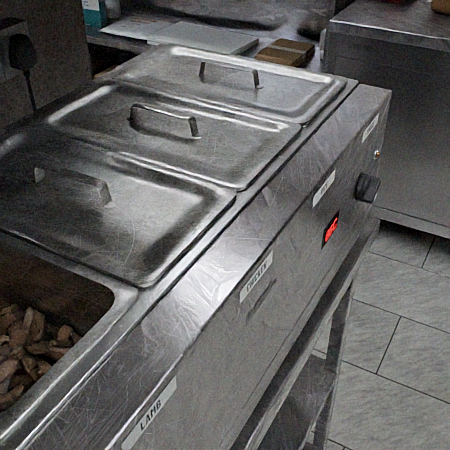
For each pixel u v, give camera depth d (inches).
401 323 81.21
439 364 75.30
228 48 102.74
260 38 110.47
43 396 16.40
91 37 111.49
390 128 82.66
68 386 16.77
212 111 31.26
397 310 83.28
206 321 19.09
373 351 77.11
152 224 23.06
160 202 24.32
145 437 17.21
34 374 21.04
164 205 24.14
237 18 112.13
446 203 84.41
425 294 85.95
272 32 110.01
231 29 114.03
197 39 106.62
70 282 21.02
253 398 26.68
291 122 29.91
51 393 16.57
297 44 103.22
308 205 25.47
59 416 16.13
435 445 65.84
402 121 81.21
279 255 23.81
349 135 29.56
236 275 20.91
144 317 19.33
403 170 85.08
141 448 17.18
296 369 31.06
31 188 25.20
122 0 123.40
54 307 22.37
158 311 19.45
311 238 27.56
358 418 68.76
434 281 88.25
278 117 30.38
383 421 68.42
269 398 28.87
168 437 18.82
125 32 110.98
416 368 74.79
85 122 30.33
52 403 16.30
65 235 22.48
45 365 20.83
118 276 20.33
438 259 92.46
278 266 24.14
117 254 21.54
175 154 27.58
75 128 29.77
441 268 90.69
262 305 23.74
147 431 17.21
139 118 30.70
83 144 28.05
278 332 27.21
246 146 28.21
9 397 19.67
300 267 27.32
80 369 17.27
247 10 110.20
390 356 76.41
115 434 15.68
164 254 21.29
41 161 27.08
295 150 28.10
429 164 82.56
